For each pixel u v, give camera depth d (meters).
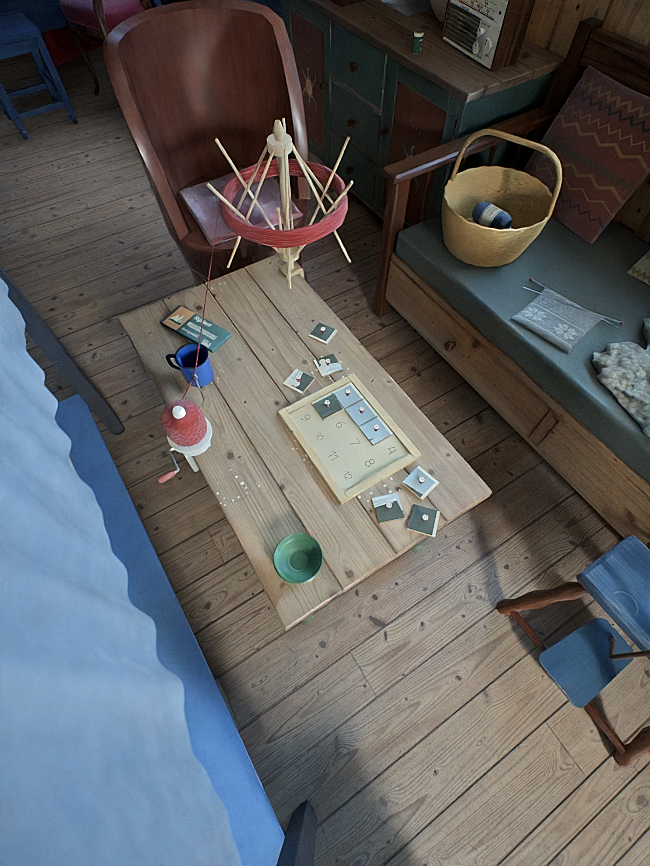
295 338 1.253
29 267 2.162
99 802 0.266
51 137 2.763
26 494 0.404
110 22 2.553
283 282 1.370
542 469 1.591
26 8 2.789
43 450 0.510
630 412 1.187
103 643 0.392
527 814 1.114
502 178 1.524
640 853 1.080
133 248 2.230
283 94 1.497
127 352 1.886
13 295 1.105
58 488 0.501
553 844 1.087
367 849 1.083
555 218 1.604
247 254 1.585
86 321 1.979
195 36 1.451
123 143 2.728
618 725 1.206
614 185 1.432
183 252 1.677
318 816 1.114
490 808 1.120
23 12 2.794
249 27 1.422
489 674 1.266
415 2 1.851
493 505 1.523
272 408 1.133
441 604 1.362
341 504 0.997
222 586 1.394
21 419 0.545
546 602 1.213
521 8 1.414
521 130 1.572
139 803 0.302
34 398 0.635
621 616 1.056
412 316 1.767
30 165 2.608
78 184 2.512
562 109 1.517
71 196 2.454
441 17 1.711
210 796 0.431
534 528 1.481
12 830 0.199
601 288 1.442
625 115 1.378
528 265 1.502
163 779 0.361
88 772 0.274
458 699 1.236
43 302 2.040
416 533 0.963
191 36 1.447
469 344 1.545
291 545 0.938
